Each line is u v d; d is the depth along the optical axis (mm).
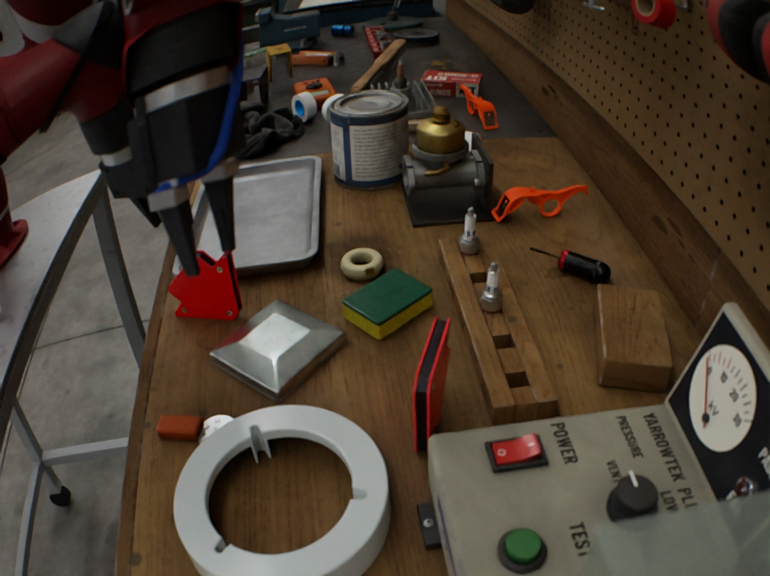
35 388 1907
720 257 636
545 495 491
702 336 708
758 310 587
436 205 859
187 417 607
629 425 536
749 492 443
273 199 877
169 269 782
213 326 710
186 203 378
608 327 660
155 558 527
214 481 579
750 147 493
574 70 836
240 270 752
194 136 345
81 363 1976
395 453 603
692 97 561
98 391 1893
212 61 331
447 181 830
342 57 1279
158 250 2375
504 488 495
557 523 476
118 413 1836
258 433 582
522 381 639
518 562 450
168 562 525
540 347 694
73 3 498
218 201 421
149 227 2495
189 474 538
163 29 283
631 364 633
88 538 1563
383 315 685
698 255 681
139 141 349
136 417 625
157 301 741
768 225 505
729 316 472
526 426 532
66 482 1672
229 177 415
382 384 656
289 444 607
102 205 1012
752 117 471
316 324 684
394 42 1256
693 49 516
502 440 516
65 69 316
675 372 678
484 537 468
